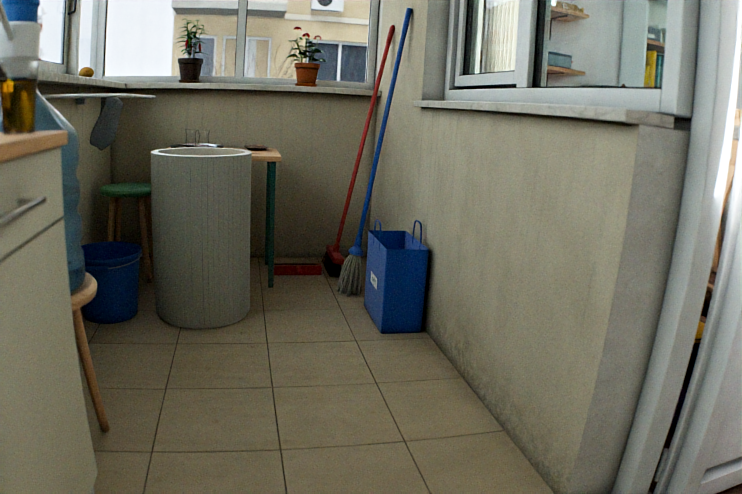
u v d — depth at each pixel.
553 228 1.264
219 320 2.059
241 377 1.708
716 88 0.903
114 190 2.344
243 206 2.050
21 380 0.697
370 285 2.296
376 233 2.350
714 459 1.124
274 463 1.289
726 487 1.153
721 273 1.007
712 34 0.892
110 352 1.779
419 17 2.233
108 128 1.729
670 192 1.006
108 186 2.447
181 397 1.550
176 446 1.311
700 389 1.077
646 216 1.006
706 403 1.056
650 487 1.212
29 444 0.702
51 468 0.783
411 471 1.293
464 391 1.709
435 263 2.072
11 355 0.668
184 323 2.025
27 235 0.741
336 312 2.321
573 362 1.169
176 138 2.795
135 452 1.261
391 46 2.678
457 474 1.286
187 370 1.717
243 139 2.877
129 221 2.849
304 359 1.869
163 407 1.484
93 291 1.130
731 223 0.980
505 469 1.308
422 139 2.219
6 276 0.662
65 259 0.930
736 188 0.963
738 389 1.075
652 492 1.192
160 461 1.241
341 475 1.263
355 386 1.707
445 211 1.970
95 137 1.700
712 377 1.045
